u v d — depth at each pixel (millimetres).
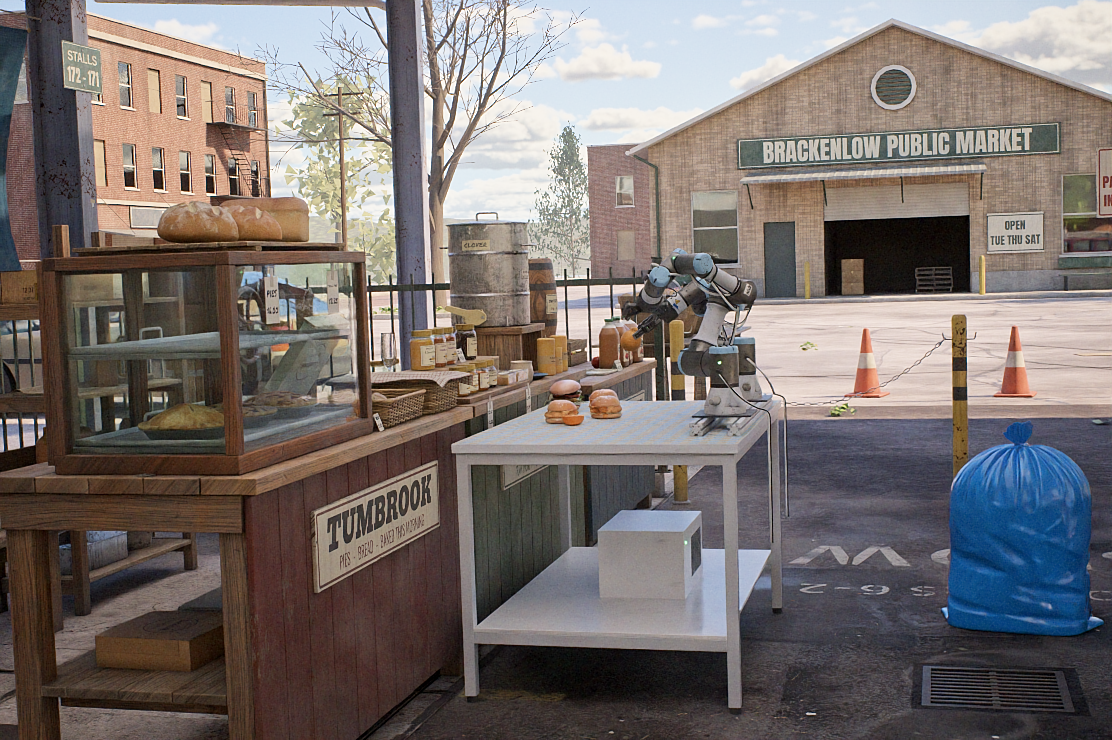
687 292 4833
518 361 5573
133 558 6087
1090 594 5481
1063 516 4893
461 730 4123
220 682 3401
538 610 4553
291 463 3434
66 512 3339
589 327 8164
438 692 4517
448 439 4525
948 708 4175
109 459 3331
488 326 5895
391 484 4017
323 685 3590
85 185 7547
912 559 6215
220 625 3630
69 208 7614
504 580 5084
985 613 4994
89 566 5838
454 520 4573
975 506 4990
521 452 4266
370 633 3889
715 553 5343
